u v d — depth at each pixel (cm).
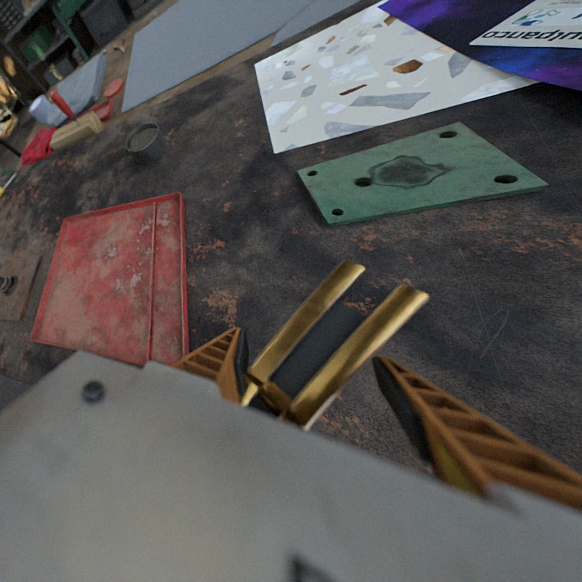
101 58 108.5
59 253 55.5
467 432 7.3
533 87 26.8
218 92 51.2
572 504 5.6
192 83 65.7
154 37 91.3
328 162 32.0
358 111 34.0
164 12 97.1
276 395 10.5
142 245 43.3
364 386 23.0
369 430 22.0
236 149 41.8
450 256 24.0
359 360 8.9
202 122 49.7
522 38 29.0
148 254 41.6
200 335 31.6
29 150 112.2
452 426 7.3
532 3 30.1
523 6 30.4
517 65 28.0
